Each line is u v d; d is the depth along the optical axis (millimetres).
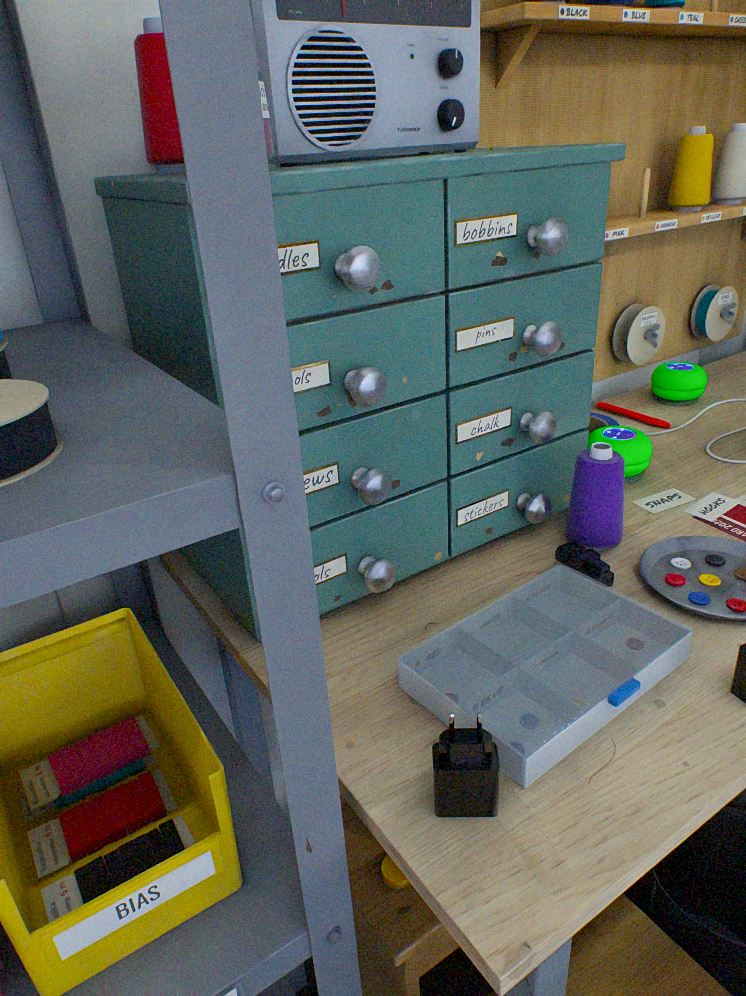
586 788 497
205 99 273
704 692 573
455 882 440
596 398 1225
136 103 677
